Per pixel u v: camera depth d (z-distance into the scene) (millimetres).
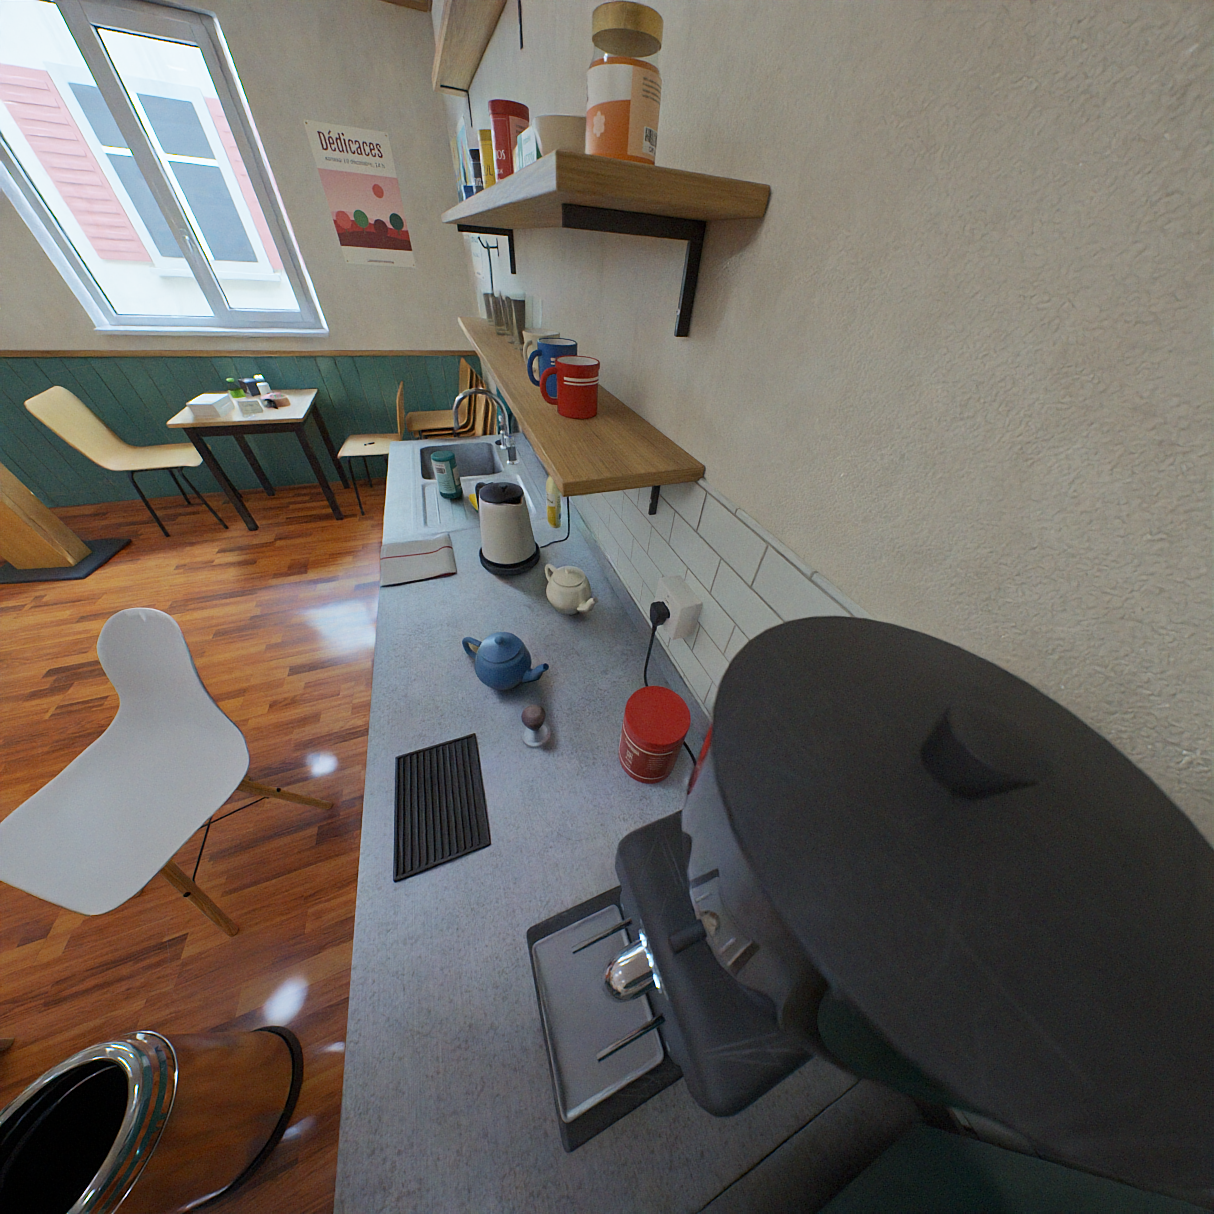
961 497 301
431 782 673
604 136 382
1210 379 194
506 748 732
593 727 776
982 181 255
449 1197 386
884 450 347
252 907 1215
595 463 576
